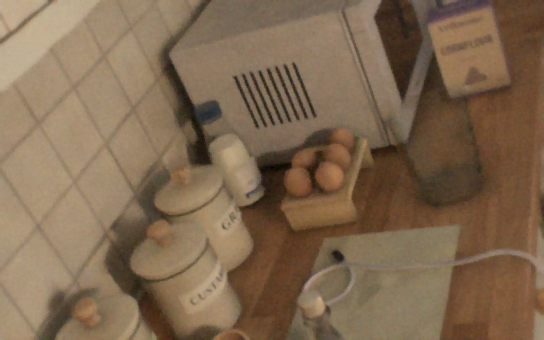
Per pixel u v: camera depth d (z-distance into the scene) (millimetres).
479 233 1071
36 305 1067
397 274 1064
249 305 1133
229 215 1197
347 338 999
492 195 1129
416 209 1170
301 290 1115
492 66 1341
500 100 1334
